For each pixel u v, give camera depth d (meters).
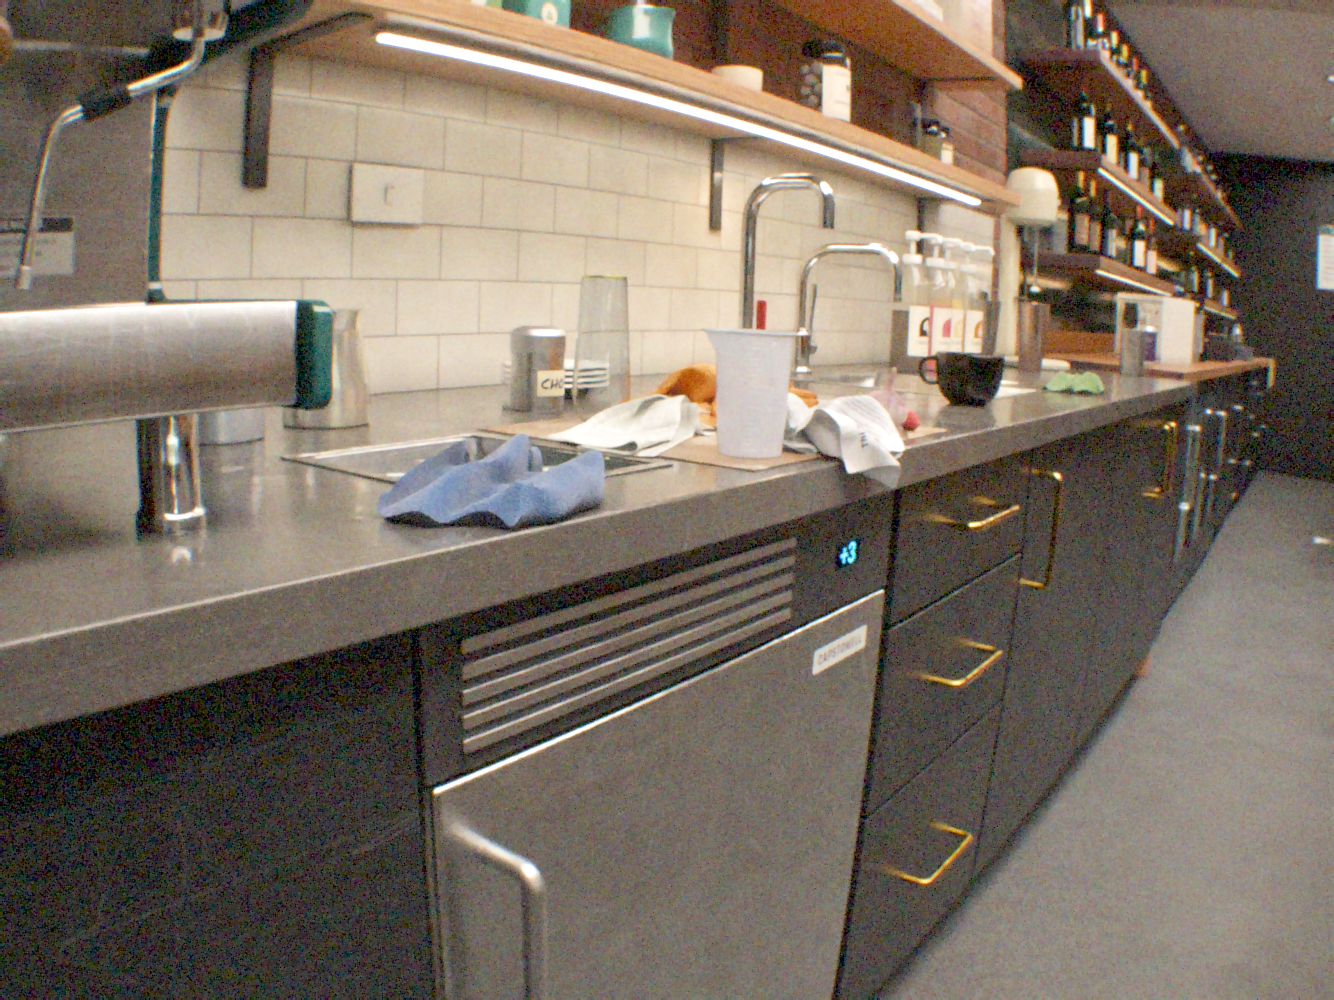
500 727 0.626
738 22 1.857
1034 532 1.489
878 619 1.056
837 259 2.242
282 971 0.511
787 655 0.908
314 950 0.529
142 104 0.638
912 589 1.120
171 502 0.543
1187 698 2.673
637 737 0.746
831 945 1.118
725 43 1.795
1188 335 3.386
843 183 2.223
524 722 0.642
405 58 1.185
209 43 0.605
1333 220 6.627
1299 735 2.353
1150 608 2.597
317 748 0.519
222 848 0.475
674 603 0.752
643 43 1.386
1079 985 1.439
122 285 0.655
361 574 0.496
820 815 1.023
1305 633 3.229
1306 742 2.304
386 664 0.550
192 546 0.517
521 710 0.644
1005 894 1.740
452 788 0.603
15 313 0.417
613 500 0.679
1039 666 1.645
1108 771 2.237
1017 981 1.470
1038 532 1.508
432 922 0.616
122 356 0.466
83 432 0.930
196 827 0.462
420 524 0.588
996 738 1.510
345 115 1.210
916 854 1.296
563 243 1.558
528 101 1.452
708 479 0.769
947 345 2.267
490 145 1.409
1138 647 2.528
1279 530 5.061
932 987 1.475
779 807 0.945
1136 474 2.131
